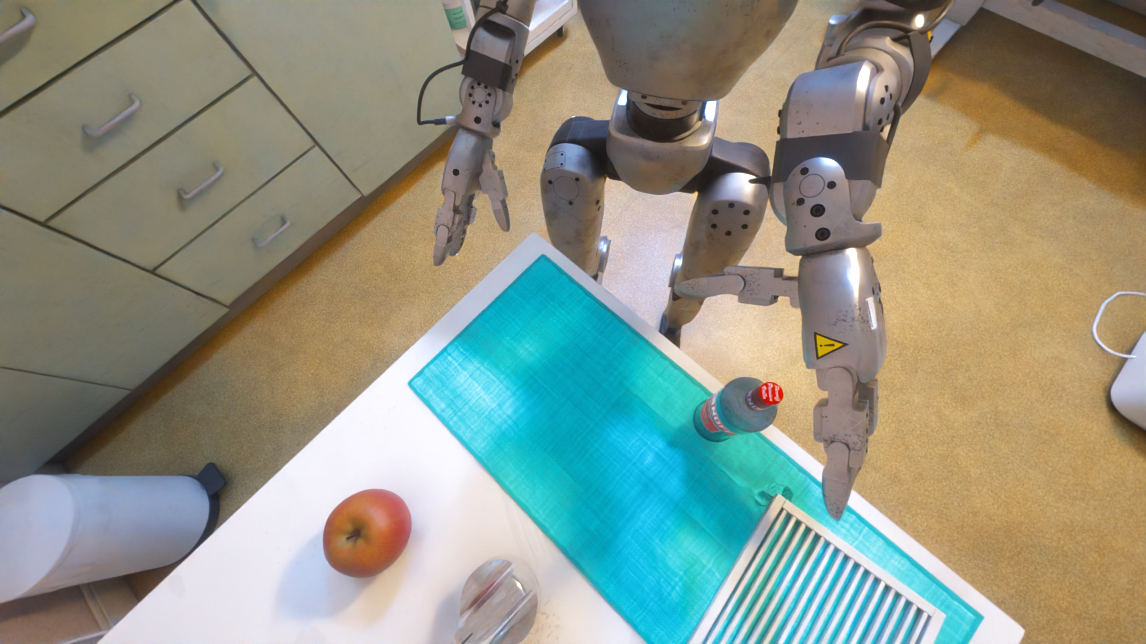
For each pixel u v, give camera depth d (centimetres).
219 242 109.5
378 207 145.0
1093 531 100.1
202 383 128.1
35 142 74.8
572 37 165.2
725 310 124.3
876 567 35.6
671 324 109.6
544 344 44.9
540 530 39.1
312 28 94.6
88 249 90.2
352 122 115.2
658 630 35.9
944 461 107.2
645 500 39.2
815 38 156.4
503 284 47.7
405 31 110.1
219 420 123.9
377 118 119.9
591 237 70.3
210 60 85.2
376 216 143.8
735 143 59.6
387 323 130.4
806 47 155.3
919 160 136.4
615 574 37.3
